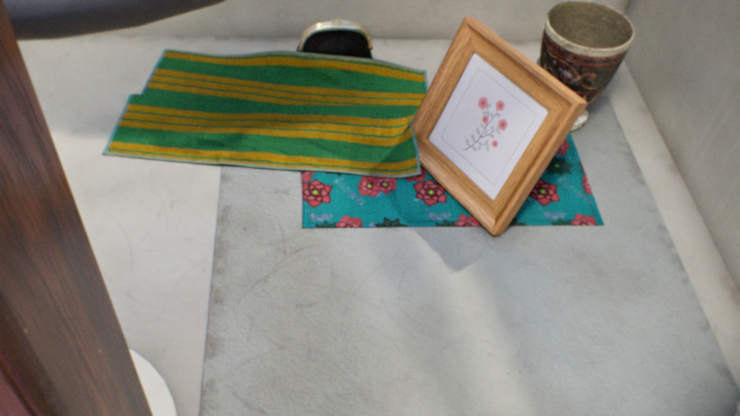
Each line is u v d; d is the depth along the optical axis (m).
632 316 0.749
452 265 0.778
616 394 0.687
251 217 0.804
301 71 0.947
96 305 0.149
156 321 0.709
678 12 0.899
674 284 0.780
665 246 0.816
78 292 0.137
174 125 0.891
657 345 0.727
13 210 0.106
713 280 0.789
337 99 0.947
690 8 0.871
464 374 0.691
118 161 0.850
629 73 1.031
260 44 1.020
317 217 0.809
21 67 0.110
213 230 0.790
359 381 0.679
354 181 0.850
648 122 0.961
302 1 0.992
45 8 0.470
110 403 0.159
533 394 0.682
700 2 0.849
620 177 0.886
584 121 0.936
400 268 0.771
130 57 0.981
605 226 0.830
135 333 0.698
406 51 1.031
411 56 1.024
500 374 0.694
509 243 0.804
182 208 0.808
